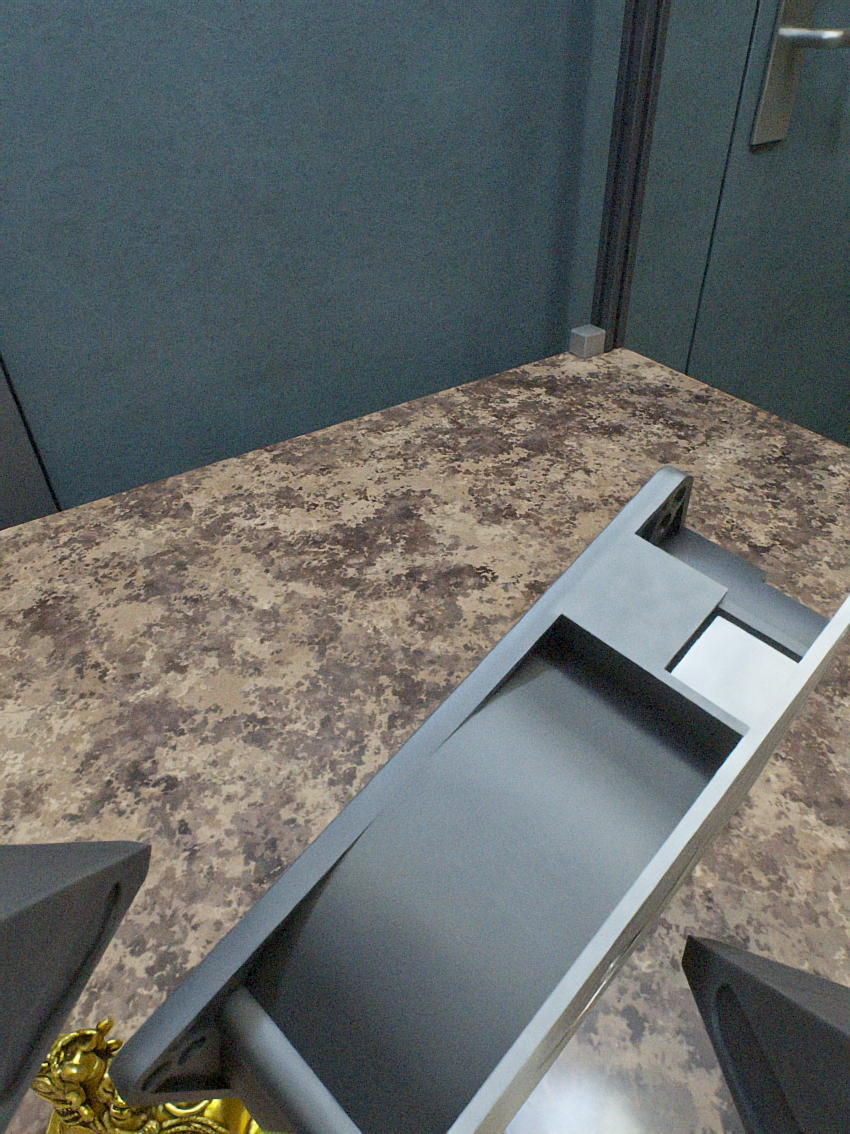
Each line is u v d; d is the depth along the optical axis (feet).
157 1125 0.902
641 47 2.291
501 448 2.345
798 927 1.183
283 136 2.139
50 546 1.998
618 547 0.399
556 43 2.456
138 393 2.280
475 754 0.352
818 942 1.164
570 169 2.736
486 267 2.749
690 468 2.232
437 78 2.298
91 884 0.302
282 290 2.367
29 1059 0.276
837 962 1.141
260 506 2.124
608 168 2.554
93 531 2.047
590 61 2.558
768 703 0.349
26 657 1.679
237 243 2.218
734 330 3.768
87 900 0.301
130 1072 0.304
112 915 0.344
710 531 1.989
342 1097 0.316
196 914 1.219
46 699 1.582
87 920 0.305
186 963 1.159
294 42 2.034
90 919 0.309
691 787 0.347
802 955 1.150
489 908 0.315
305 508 2.112
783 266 3.725
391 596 1.814
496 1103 0.289
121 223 2.024
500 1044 0.293
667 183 3.028
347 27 2.087
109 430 2.288
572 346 2.868
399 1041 0.307
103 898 0.321
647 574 0.388
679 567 0.387
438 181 2.472
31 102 1.790
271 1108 0.348
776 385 4.243
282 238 2.284
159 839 1.324
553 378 2.723
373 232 2.437
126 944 1.184
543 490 2.157
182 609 1.793
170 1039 0.307
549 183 2.716
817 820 1.326
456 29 2.255
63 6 1.734
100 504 2.149
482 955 0.307
